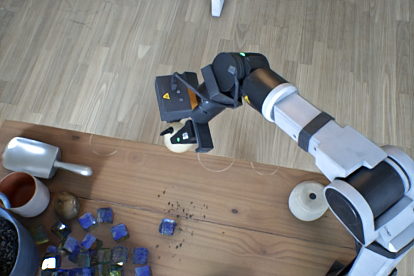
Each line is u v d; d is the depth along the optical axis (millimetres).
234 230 837
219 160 901
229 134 1763
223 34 1983
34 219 851
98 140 924
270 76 548
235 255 817
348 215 457
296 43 1957
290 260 812
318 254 816
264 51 1939
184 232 837
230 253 819
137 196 869
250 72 569
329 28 1991
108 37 1983
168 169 894
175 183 880
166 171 892
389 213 469
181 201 864
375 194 441
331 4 2053
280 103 532
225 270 805
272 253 818
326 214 849
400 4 2048
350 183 450
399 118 1786
